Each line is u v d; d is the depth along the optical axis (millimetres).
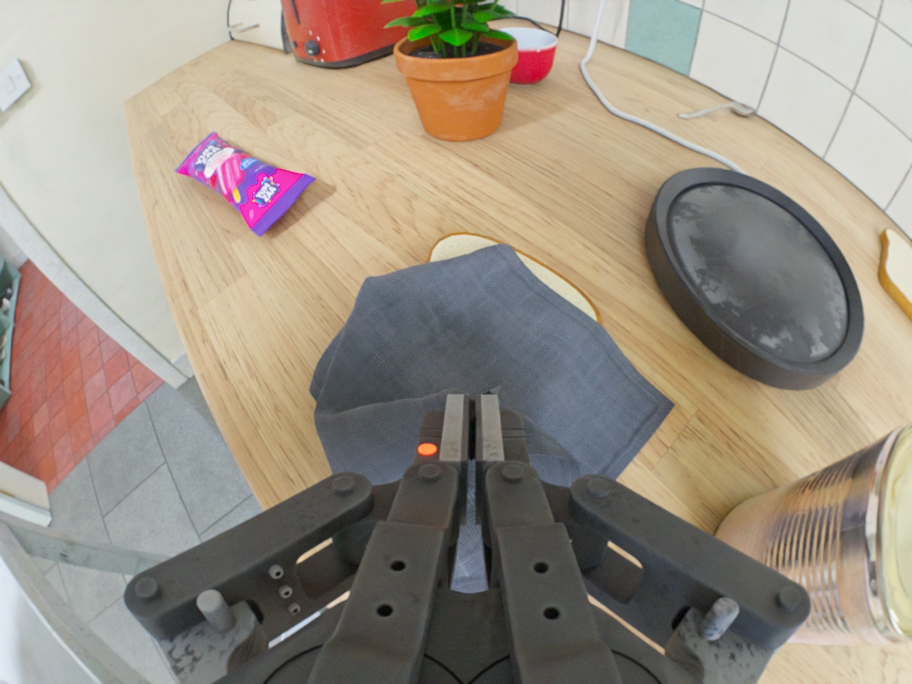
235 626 54
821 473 101
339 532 76
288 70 472
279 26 487
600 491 78
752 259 215
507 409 131
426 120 308
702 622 50
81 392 1305
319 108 382
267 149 349
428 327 203
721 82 357
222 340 235
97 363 1375
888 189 240
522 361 195
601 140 310
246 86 466
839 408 173
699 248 222
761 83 312
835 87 232
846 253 233
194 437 1175
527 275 219
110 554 303
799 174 288
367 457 167
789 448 168
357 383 191
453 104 279
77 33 412
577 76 383
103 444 1174
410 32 230
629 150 302
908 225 233
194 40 639
